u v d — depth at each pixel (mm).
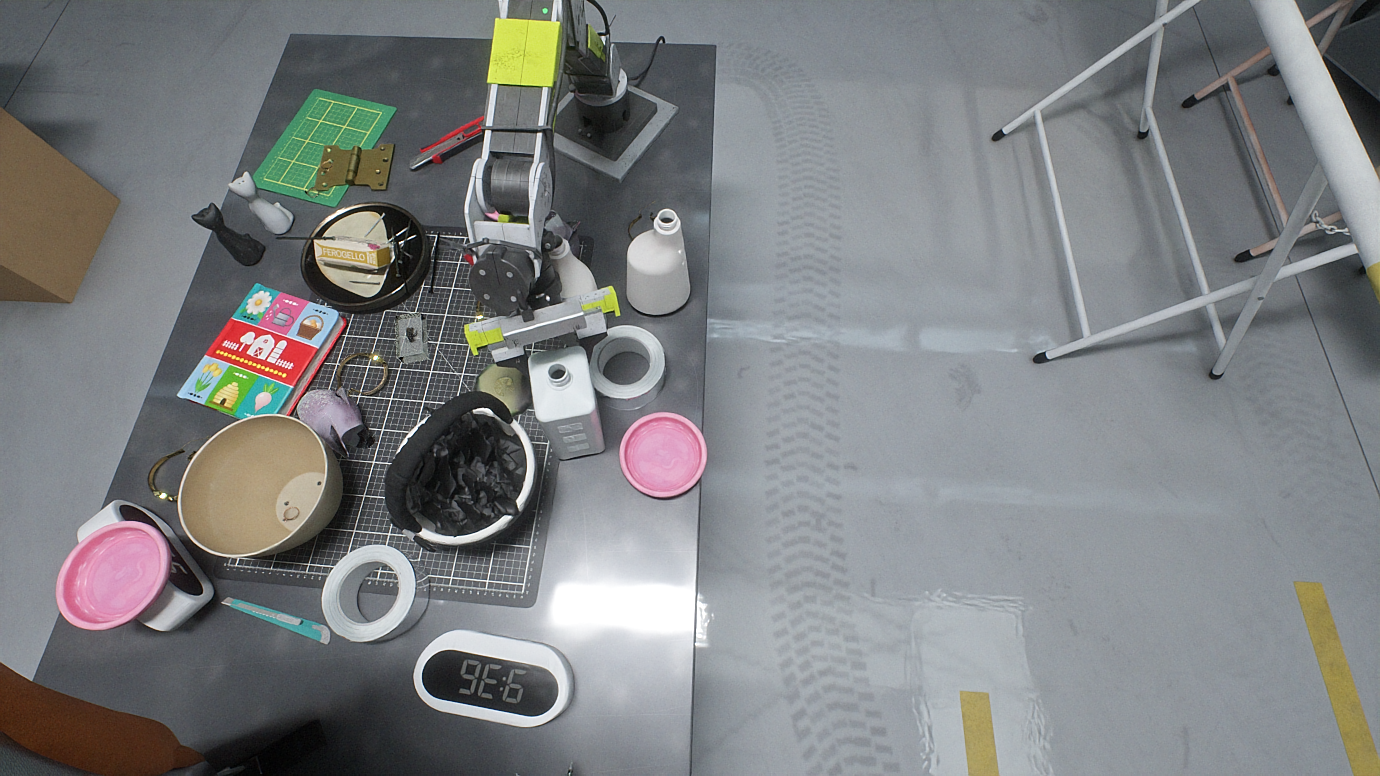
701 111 1121
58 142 2122
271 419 789
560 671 730
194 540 720
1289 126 2084
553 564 824
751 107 2144
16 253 1722
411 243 979
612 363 934
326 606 759
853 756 1406
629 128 1072
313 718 758
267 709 763
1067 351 1682
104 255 1945
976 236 1933
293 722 757
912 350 1787
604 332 760
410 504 728
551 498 855
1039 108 1935
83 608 708
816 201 1990
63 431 1725
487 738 748
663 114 1103
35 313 1868
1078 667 1470
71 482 1669
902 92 2162
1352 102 2120
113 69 2250
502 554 827
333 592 765
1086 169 2026
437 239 1005
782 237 1940
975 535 1588
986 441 1682
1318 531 1582
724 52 2245
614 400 874
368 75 1164
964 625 1507
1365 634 1489
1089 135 2080
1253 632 1494
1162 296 1844
